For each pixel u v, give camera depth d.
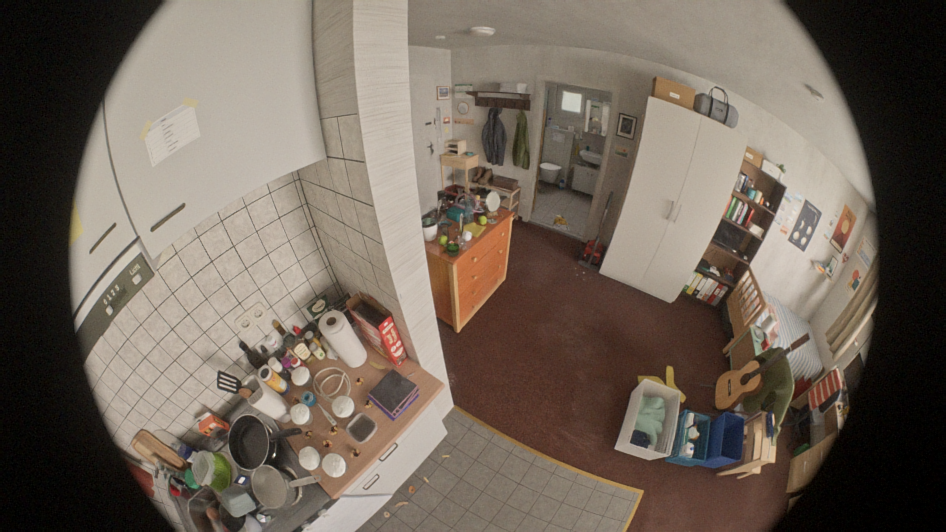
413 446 0.902
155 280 0.298
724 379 1.187
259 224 0.626
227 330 0.581
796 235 1.091
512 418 1.479
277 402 0.596
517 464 1.208
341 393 0.781
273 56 0.263
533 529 0.822
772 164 0.990
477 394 1.634
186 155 0.205
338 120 0.408
